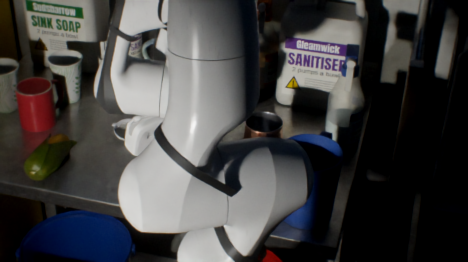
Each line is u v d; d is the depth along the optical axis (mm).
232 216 970
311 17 1685
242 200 959
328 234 1440
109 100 1244
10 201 2211
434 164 1819
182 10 862
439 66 1819
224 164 958
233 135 1708
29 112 1676
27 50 2132
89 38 1863
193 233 1069
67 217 2094
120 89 1236
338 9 1716
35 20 1871
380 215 2110
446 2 1729
